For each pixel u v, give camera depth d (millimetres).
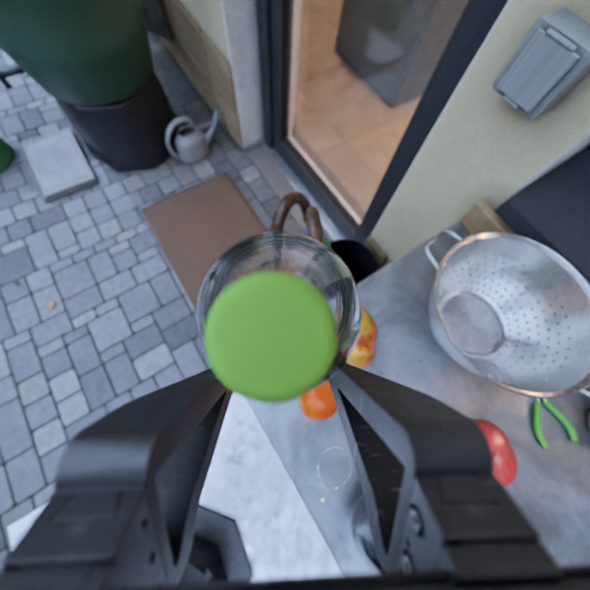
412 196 707
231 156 1623
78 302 1280
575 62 330
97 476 61
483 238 429
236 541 492
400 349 484
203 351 1239
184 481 91
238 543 491
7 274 1305
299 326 58
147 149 1459
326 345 58
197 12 1239
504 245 443
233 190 1530
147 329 1257
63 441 1091
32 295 1281
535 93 371
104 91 1152
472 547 53
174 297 1315
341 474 415
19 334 1217
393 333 493
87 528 54
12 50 987
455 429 68
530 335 459
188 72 1736
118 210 1456
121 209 1459
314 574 490
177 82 1806
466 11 557
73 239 1385
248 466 539
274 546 500
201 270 1359
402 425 70
